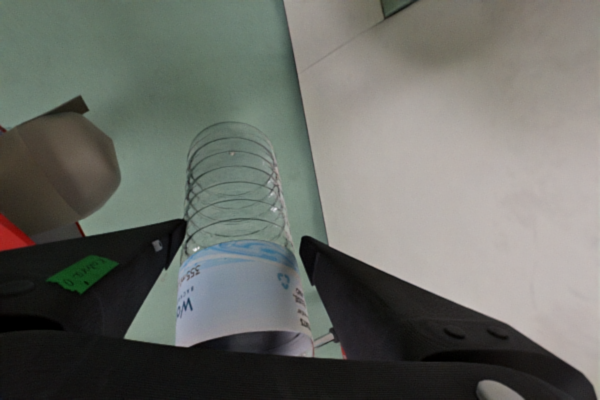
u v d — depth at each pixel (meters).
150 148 0.388
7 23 0.322
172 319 0.404
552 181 0.199
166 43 0.391
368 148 0.357
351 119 0.372
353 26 0.333
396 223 0.346
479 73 0.227
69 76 0.343
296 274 0.139
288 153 0.472
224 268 0.123
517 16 0.196
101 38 0.356
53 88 0.336
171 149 0.399
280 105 0.464
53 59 0.336
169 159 0.398
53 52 0.335
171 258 0.118
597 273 0.193
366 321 0.075
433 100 0.270
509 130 0.218
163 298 0.399
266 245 0.134
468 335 0.061
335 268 0.104
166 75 0.393
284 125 0.468
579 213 0.191
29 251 0.065
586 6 0.176
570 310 0.209
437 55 0.255
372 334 0.071
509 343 0.060
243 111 0.439
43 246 0.070
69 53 0.342
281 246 0.139
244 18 0.436
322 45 0.388
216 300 0.115
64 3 0.340
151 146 0.388
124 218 0.377
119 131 0.371
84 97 0.352
